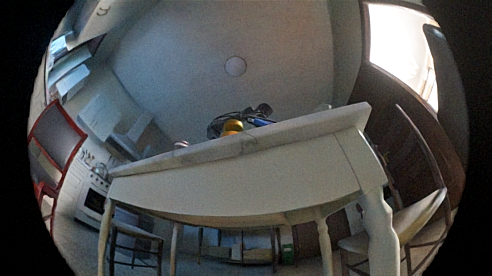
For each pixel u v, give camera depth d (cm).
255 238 184.8
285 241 166.1
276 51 186.9
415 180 47.7
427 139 36.8
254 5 127.5
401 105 67.7
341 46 148.5
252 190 22.0
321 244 45.0
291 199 18.6
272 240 126.8
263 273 99.6
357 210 142.6
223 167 27.7
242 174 25.0
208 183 26.0
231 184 24.2
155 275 49.0
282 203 18.7
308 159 22.2
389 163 42.3
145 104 247.4
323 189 17.7
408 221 11.1
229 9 131.3
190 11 124.8
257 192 21.4
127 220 86.2
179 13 123.2
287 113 289.1
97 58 98.8
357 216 143.2
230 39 170.3
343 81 190.3
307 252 140.2
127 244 67.5
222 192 23.6
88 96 108.8
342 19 106.5
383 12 70.6
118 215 83.8
